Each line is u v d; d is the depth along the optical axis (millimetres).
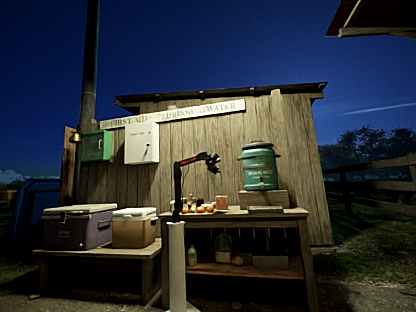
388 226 3497
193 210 1636
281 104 2042
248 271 1469
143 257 1616
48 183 4093
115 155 2437
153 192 2229
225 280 1911
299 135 2952
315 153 2859
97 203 2385
